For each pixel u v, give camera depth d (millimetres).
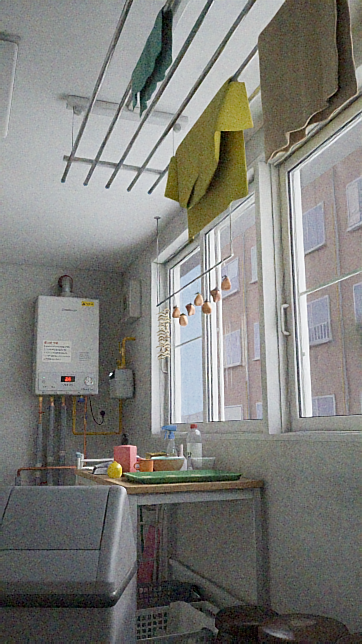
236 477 2214
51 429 4111
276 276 2350
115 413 4371
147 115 1826
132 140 1985
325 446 1861
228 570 2488
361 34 1798
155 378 3722
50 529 1438
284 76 1354
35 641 1310
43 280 4365
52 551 1391
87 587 1325
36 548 1399
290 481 2050
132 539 1611
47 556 1381
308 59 1235
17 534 1432
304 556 1941
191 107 2271
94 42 1885
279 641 1460
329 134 2114
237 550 2417
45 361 4027
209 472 2472
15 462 4064
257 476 2285
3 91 2071
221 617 1818
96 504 1488
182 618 2408
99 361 4401
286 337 2319
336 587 1766
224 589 2515
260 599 2125
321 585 1840
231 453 2522
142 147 2585
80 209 3295
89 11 1746
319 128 2169
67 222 3496
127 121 2367
